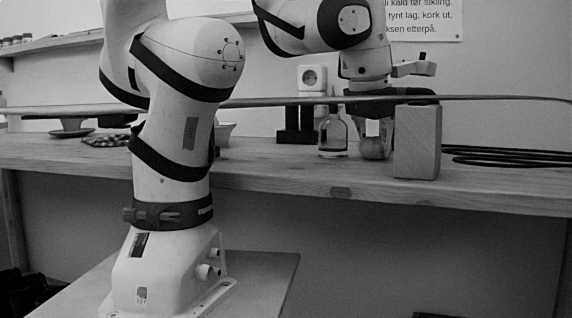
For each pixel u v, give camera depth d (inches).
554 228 40.19
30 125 65.84
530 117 39.46
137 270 23.75
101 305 24.62
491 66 40.06
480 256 43.55
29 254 71.55
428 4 41.14
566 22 36.53
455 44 41.00
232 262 32.31
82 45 58.26
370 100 27.91
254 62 49.41
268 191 28.86
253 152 38.51
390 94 31.71
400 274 47.20
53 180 65.63
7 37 61.75
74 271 67.35
